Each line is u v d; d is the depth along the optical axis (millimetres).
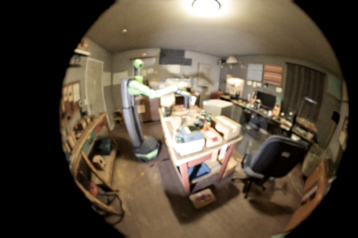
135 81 802
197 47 2449
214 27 1164
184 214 586
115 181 639
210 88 3898
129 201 486
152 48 2100
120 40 907
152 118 2507
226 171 1084
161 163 1295
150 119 2481
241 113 2522
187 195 840
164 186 919
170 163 1335
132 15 362
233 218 529
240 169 1304
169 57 2528
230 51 2507
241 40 1528
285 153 449
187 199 799
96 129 597
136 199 572
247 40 1442
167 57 2485
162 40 1688
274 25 553
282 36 711
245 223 415
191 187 983
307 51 557
